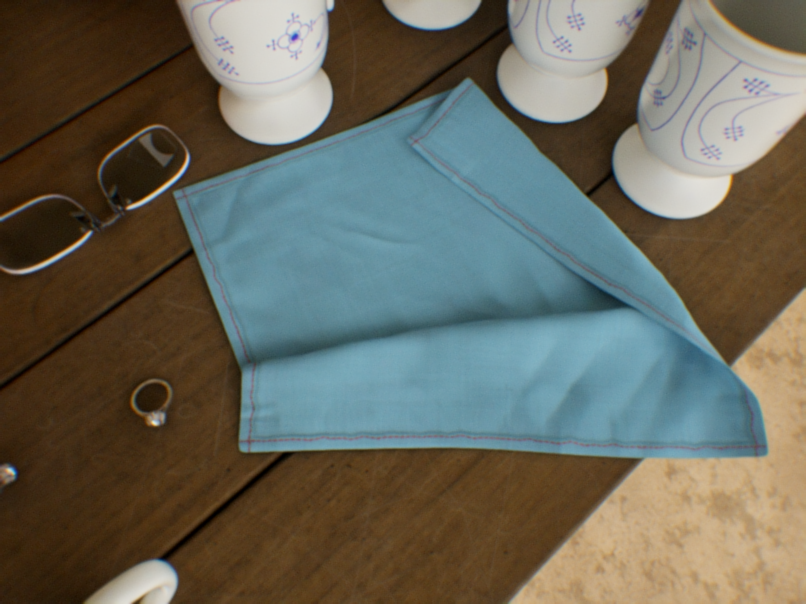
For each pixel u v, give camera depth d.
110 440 0.329
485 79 0.424
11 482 0.320
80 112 0.410
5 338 0.349
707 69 0.288
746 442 0.331
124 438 0.329
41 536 0.311
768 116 0.295
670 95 0.316
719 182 0.382
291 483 0.322
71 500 0.317
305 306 0.358
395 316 0.356
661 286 0.355
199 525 0.318
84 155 0.395
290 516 0.316
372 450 0.330
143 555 0.308
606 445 0.332
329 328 0.353
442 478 0.325
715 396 0.342
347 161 0.395
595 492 0.324
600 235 0.372
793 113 0.297
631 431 0.335
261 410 0.332
